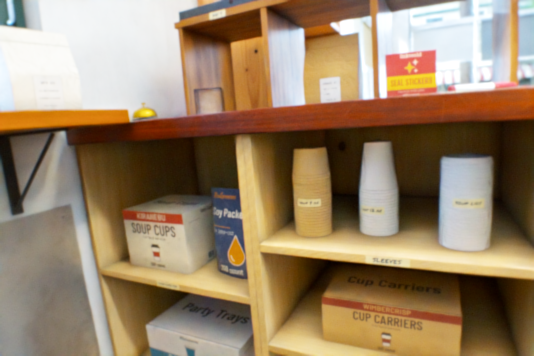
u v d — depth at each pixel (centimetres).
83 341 102.5
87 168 101.6
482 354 72.5
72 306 99.4
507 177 89.3
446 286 79.9
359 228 83.7
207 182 147.5
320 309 96.6
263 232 79.8
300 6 98.8
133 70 119.2
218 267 98.5
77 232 101.1
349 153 118.7
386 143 75.0
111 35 110.4
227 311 116.3
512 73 75.2
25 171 87.3
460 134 102.7
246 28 118.1
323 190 78.9
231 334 103.1
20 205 84.2
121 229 113.2
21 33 73.2
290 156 93.6
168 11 133.9
